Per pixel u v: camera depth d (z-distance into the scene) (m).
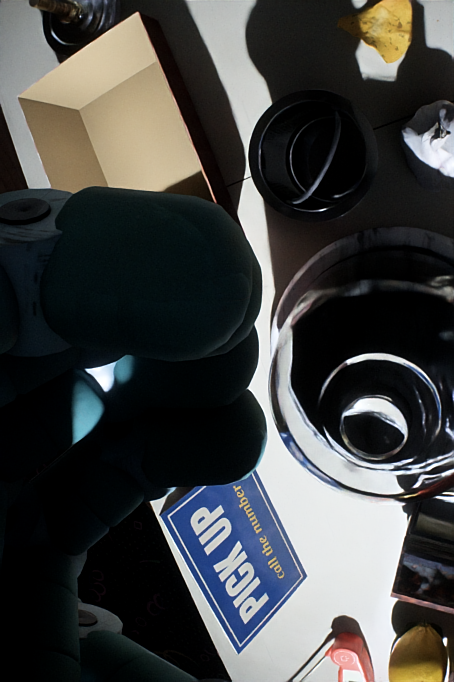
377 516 0.468
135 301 0.055
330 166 0.404
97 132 0.442
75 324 0.058
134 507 0.110
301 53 0.388
